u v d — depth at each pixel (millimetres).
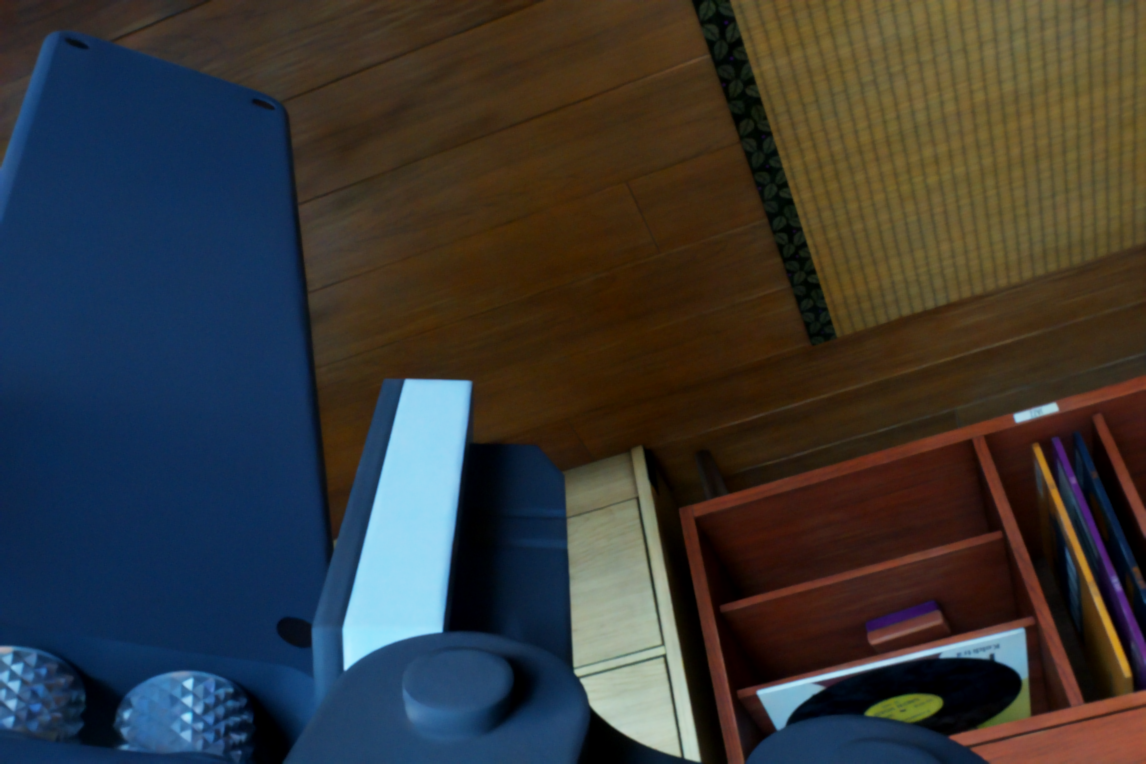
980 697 1590
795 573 1780
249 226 145
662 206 1327
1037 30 1190
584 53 1156
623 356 1526
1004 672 1532
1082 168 1348
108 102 156
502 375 1529
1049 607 1793
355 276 1361
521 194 1290
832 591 1576
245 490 105
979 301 1520
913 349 1584
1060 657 1370
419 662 58
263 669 91
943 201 1365
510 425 1615
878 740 54
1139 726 1305
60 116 147
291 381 122
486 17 1112
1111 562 1571
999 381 1663
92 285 121
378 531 74
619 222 1339
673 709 1475
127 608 89
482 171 1258
